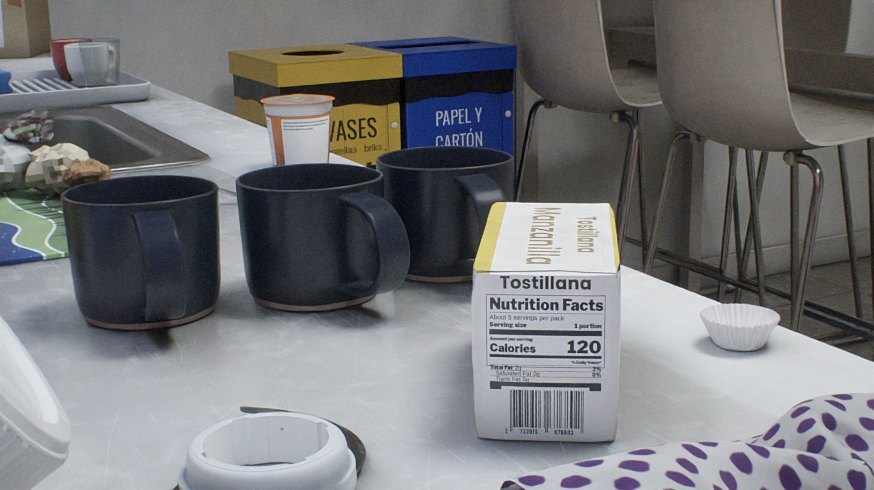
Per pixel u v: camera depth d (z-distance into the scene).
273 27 2.987
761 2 2.092
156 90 1.765
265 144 1.299
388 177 0.773
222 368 0.635
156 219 0.664
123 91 1.632
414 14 3.154
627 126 3.544
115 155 1.424
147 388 0.610
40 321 0.719
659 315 0.706
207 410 0.580
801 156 2.183
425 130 2.744
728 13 2.154
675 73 2.330
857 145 3.987
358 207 0.693
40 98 1.585
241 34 2.954
